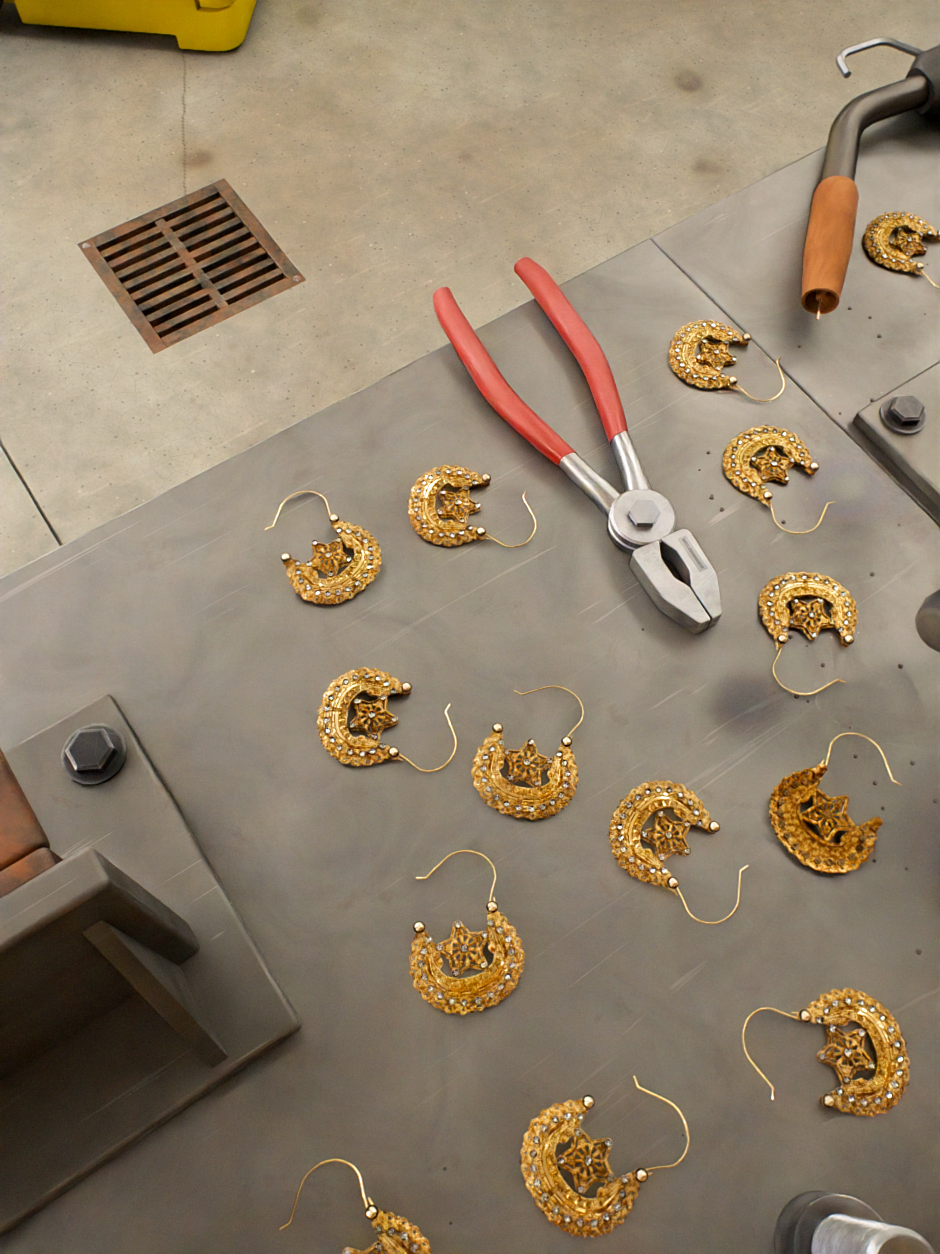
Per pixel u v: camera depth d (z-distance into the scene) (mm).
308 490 441
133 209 1663
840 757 394
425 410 460
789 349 478
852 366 474
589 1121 339
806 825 383
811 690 406
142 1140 335
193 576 423
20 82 1785
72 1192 328
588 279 494
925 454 445
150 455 1462
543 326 482
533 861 375
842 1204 312
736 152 1740
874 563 430
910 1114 342
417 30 1860
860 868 376
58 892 250
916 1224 328
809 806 386
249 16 1837
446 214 1669
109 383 1515
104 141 1727
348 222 1658
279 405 1503
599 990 357
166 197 1675
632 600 421
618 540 427
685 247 504
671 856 377
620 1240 325
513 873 373
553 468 448
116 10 1764
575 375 470
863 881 374
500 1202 329
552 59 1832
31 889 250
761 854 378
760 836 381
